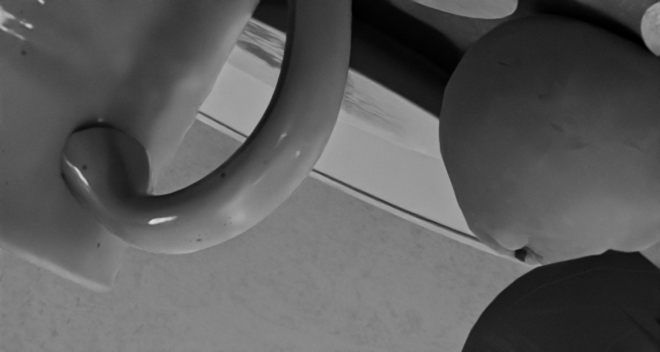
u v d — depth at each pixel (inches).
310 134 9.35
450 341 28.40
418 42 16.66
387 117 20.63
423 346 28.39
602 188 12.15
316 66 9.33
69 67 9.65
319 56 9.35
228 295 28.48
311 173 24.66
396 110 19.81
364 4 16.19
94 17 9.66
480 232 12.98
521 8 13.50
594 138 12.06
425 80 15.93
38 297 28.44
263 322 28.42
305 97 9.28
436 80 16.43
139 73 10.00
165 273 28.52
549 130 12.10
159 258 28.55
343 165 23.86
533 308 3.92
